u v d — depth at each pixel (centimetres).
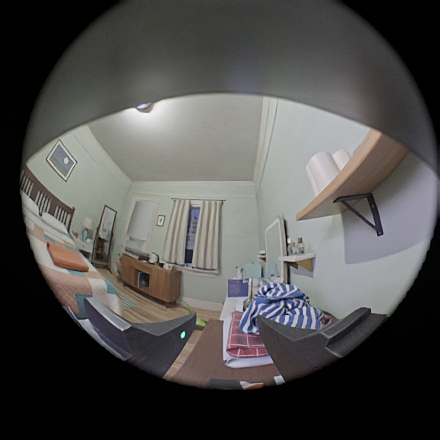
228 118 147.3
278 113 95.7
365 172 11.6
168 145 185.6
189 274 166.7
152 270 132.7
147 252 183.5
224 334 15.2
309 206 25.5
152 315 64.6
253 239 202.2
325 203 21.3
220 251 192.7
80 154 111.6
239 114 141.7
